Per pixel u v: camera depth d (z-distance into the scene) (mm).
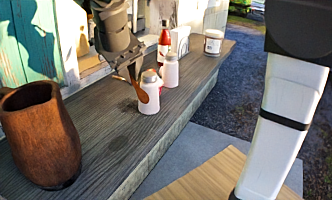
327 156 1556
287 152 181
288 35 124
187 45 954
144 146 432
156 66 801
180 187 416
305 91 145
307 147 1680
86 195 316
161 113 535
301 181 1343
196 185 421
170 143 1689
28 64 441
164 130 510
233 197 245
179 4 1064
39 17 424
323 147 1667
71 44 539
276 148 188
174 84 644
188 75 743
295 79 145
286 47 129
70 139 295
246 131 1886
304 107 152
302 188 1284
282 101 165
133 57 370
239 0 9820
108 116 513
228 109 2207
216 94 2479
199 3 1277
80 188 326
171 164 1527
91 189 328
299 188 1288
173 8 1091
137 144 434
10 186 301
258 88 2690
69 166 297
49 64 502
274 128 182
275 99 169
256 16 9142
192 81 703
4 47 365
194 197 395
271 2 122
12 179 315
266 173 207
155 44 974
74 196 311
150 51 960
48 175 272
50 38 477
